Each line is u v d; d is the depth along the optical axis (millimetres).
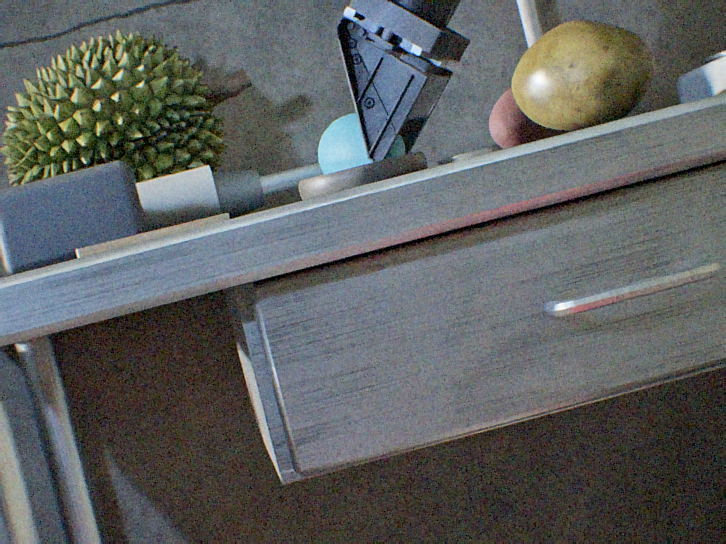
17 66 1896
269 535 1917
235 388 1914
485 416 1284
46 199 1371
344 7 1922
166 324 1908
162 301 1240
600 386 1290
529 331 1286
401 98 1457
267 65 1916
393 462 1927
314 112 1920
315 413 1275
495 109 1640
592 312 1290
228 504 1914
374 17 1444
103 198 1373
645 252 1292
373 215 1247
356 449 1277
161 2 1907
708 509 1953
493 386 1284
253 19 1915
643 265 1292
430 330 1281
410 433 1280
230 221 1245
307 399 1274
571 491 1942
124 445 1905
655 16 1948
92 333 1903
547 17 1939
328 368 1275
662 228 1293
